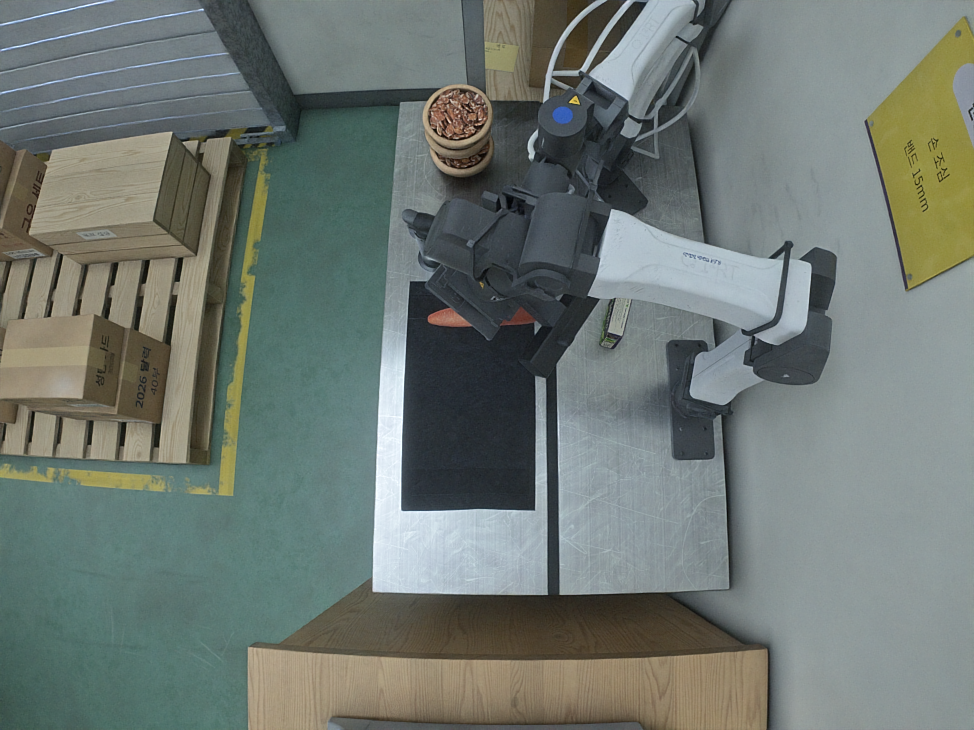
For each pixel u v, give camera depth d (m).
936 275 0.423
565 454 0.849
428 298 0.903
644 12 0.624
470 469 0.840
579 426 0.859
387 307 0.905
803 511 0.652
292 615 1.485
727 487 0.896
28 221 1.475
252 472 1.578
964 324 0.394
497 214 0.464
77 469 1.577
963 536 0.385
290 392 1.633
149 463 1.583
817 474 0.624
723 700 0.663
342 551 1.527
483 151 0.919
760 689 0.665
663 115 0.991
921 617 0.424
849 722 0.507
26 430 1.467
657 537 0.819
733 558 0.858
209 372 1.630
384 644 0.783
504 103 0.996
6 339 1.179
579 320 0.587
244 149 1.833
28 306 1.559
